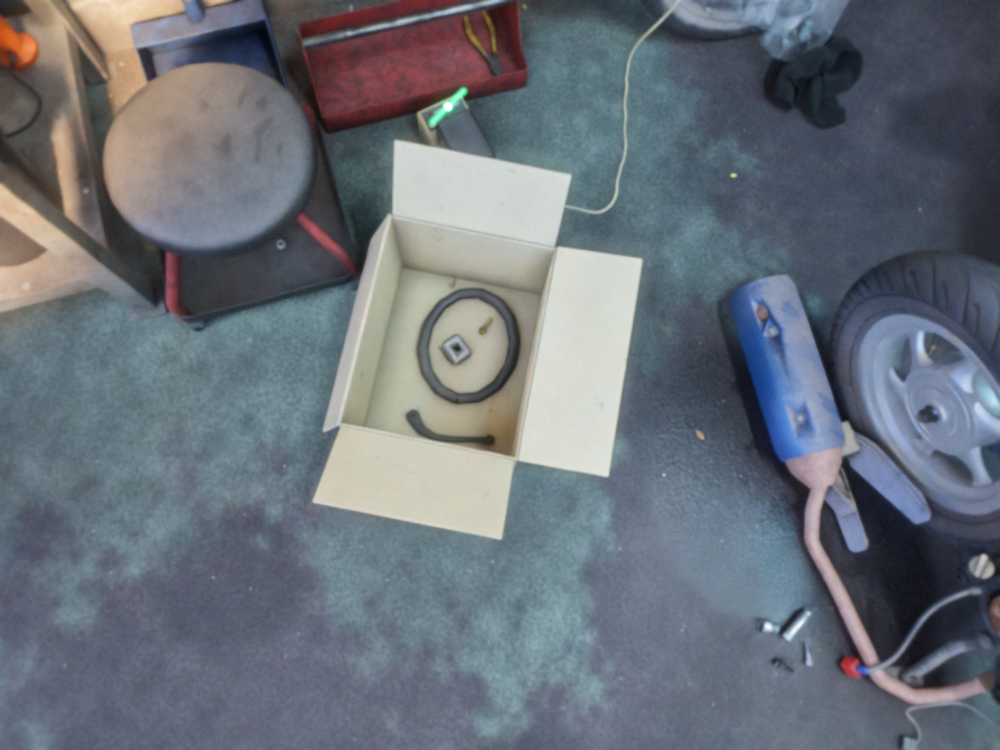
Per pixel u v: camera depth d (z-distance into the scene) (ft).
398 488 3.580
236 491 4.423
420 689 4.227
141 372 4.555
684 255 4.898
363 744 4.148
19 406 4.473
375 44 5.129
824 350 4.798
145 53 4.914
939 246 5.003
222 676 4.192
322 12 5.177
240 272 4.450
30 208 3.279
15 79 4.308
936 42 5.366
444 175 3.817
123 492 4.390
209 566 4.321
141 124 3.712
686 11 4.929
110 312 4.629
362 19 5.059
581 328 3.914
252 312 4.673
